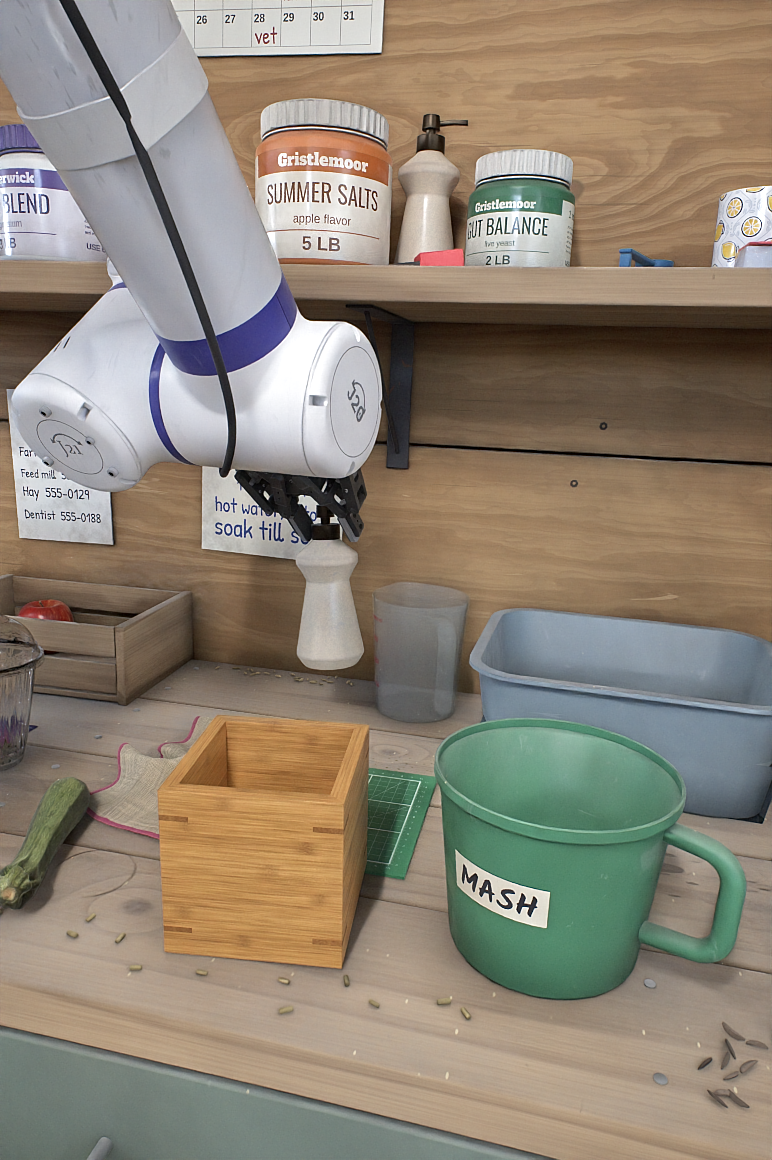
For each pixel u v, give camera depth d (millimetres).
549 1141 467
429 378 1000
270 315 471
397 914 618
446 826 561
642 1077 482
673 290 704
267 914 550
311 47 944
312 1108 502
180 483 1109
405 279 753
